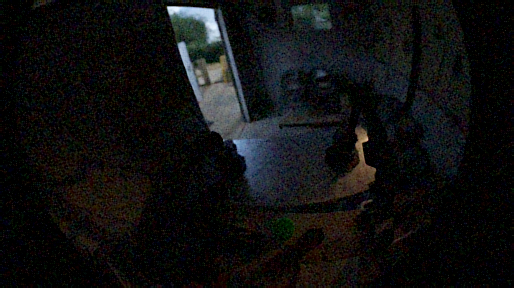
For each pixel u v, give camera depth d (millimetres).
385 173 141
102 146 468
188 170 1021
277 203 508
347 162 541
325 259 182
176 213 810
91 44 425
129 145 631
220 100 3762
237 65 2168
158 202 703
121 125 591
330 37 1976
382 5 1072
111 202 398
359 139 660
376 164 173
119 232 332
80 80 382
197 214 143
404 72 970
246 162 786
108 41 512
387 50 1292
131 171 599
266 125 2371
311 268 167
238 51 2115
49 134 180
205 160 361
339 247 202
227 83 4924
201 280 70
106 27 495
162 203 730
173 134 976
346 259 140
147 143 714
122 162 560
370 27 1599
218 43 11480
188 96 1144
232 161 717
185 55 3440
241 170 728
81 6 302
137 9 675
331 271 123
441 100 351
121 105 605
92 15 389
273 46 2386
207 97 4178
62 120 269
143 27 746
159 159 818
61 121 263
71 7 242
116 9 529
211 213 147
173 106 984
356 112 458
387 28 1150
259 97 2955
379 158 175
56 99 245
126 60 638
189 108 1172
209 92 4536
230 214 461
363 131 697
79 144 340
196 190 192
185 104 1105
